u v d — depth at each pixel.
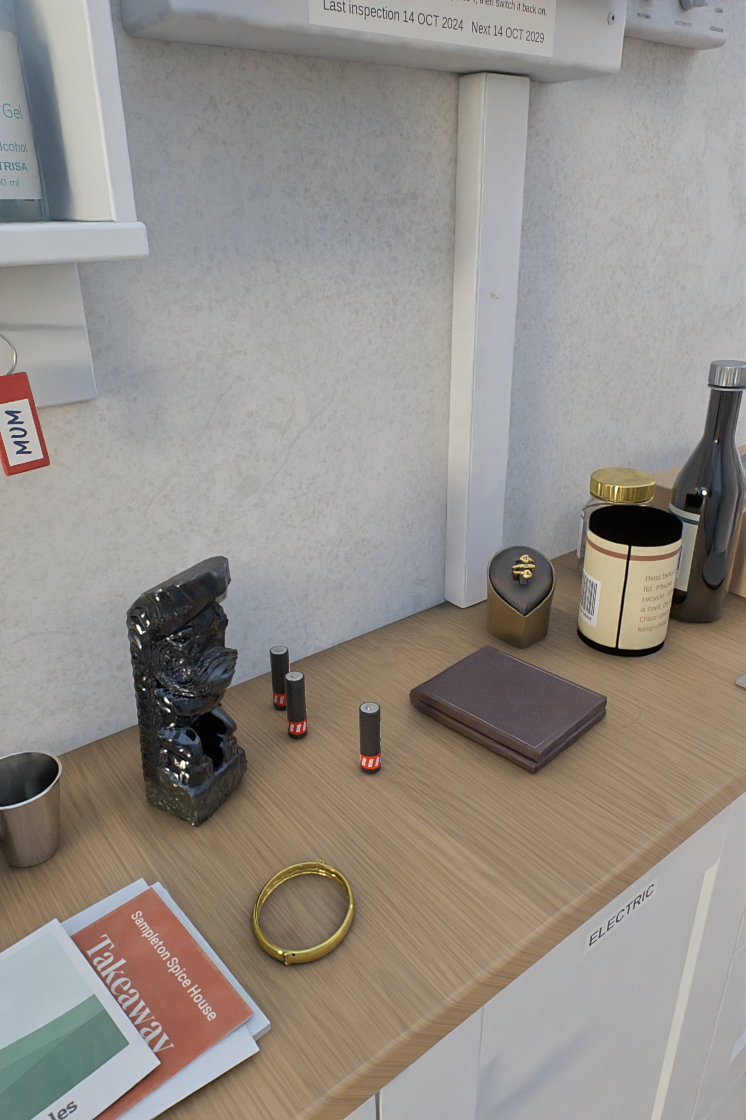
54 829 0.453
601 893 0.438
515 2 0.503
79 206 0.387
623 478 0.745
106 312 0.473
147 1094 0.328
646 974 0.580
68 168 0.386
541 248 0.681
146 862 0.454
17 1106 0.322
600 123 0.677
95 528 0.513
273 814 0.489
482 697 0.570
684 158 0.761
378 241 0.576
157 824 0.482
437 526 0.713
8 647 0.502
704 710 0.582
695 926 0.609
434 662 0.648
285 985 0.381
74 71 0.350
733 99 0.779
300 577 0.633
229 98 0.477
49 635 0.517
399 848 0.461
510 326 0.649
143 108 0.449
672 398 0.883
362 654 0.661
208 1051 0.345
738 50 0.759
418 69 0.551
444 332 0.644
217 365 0.529
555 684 0.584
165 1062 0.340
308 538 0.625
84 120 0.356
